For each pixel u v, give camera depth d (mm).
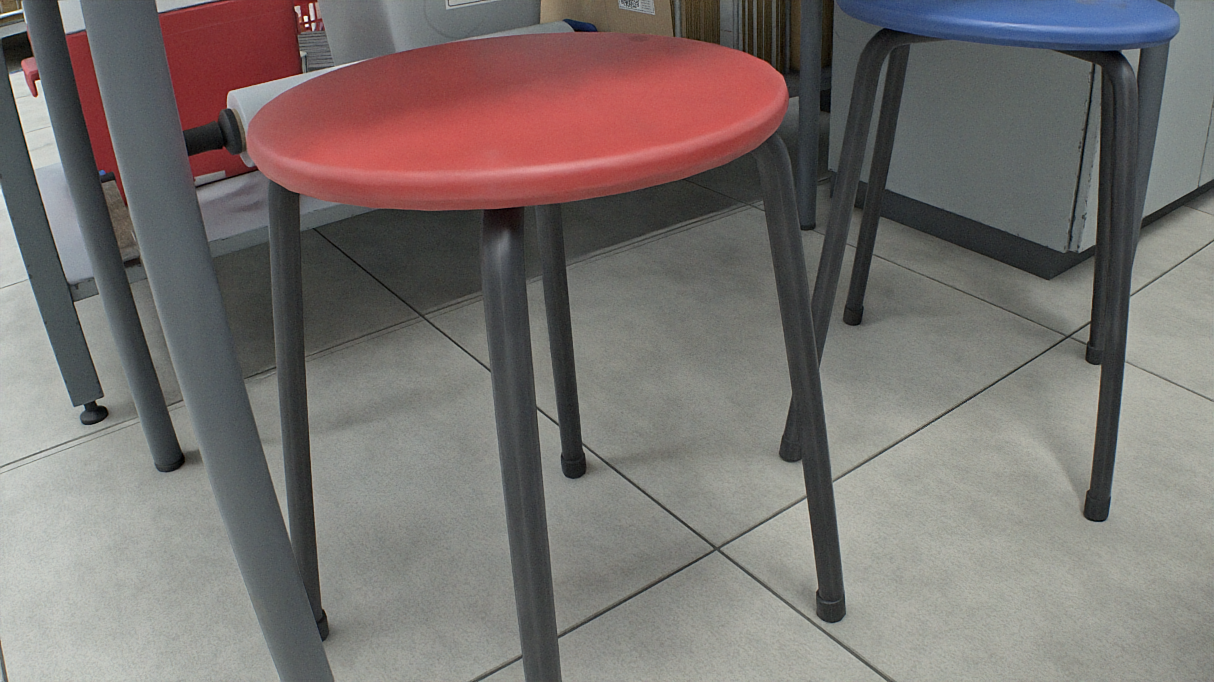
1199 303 1214
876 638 748
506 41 664
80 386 1055
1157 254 1357
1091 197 1203
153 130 387
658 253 1429
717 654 746
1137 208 1011
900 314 1227
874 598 788
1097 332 1070
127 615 801
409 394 1114
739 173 1723
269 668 747
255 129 512
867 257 1147
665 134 452
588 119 479
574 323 1248
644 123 466
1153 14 726
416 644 769
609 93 525
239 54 1255
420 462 994
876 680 710
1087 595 767
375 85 574
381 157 443
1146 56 934
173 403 1121
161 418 968
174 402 1122
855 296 1183
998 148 1287
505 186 425
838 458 965
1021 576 796
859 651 738
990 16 706
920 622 760
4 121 902
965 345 1149
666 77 550
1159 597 754
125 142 386
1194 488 877
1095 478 836
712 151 458
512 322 451
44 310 999
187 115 1244
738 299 1285
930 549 836
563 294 825
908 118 1401
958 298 1259
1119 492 883
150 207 400
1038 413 1012
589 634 772
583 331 1228
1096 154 1170
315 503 939
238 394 460
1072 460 934
